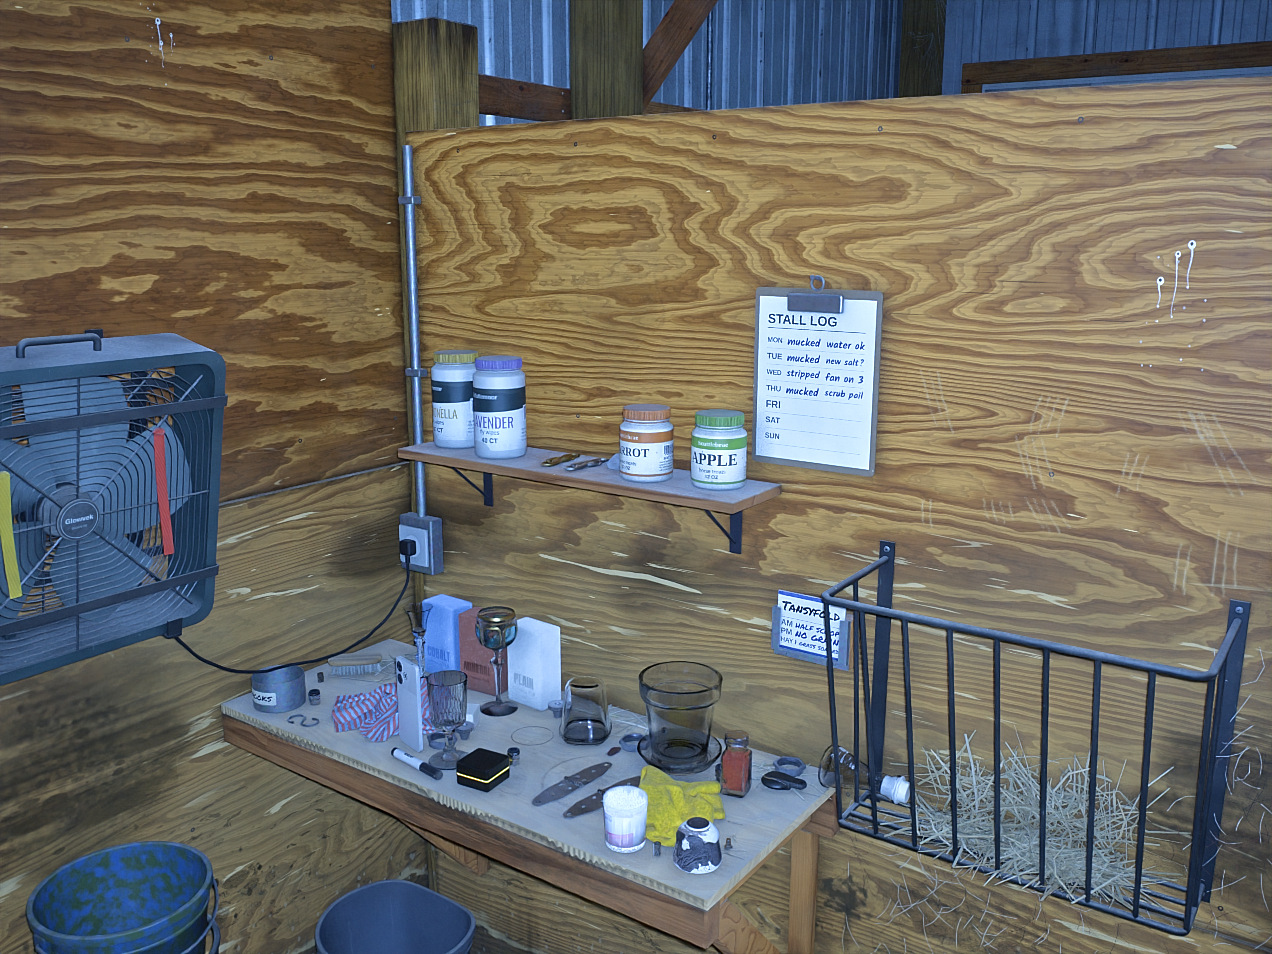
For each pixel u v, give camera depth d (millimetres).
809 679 1961
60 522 1703
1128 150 1514
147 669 2095
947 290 1695
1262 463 1487
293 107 2201
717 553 2027
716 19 3521
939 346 1718
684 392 2006
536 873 1786
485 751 1948
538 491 2253
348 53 2293
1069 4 4365
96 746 2027
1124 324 1557
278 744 2144
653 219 1979
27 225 1809
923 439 1760
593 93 2873
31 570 1696
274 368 2245
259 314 2199
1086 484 1627
